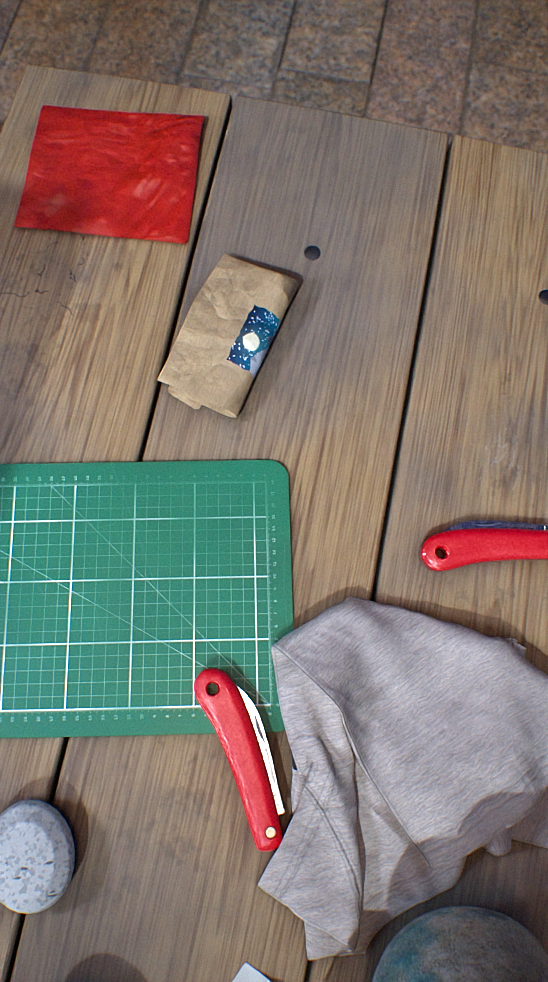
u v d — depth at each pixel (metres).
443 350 0.634
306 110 0.693
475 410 0.621
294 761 0.538
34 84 0.701
